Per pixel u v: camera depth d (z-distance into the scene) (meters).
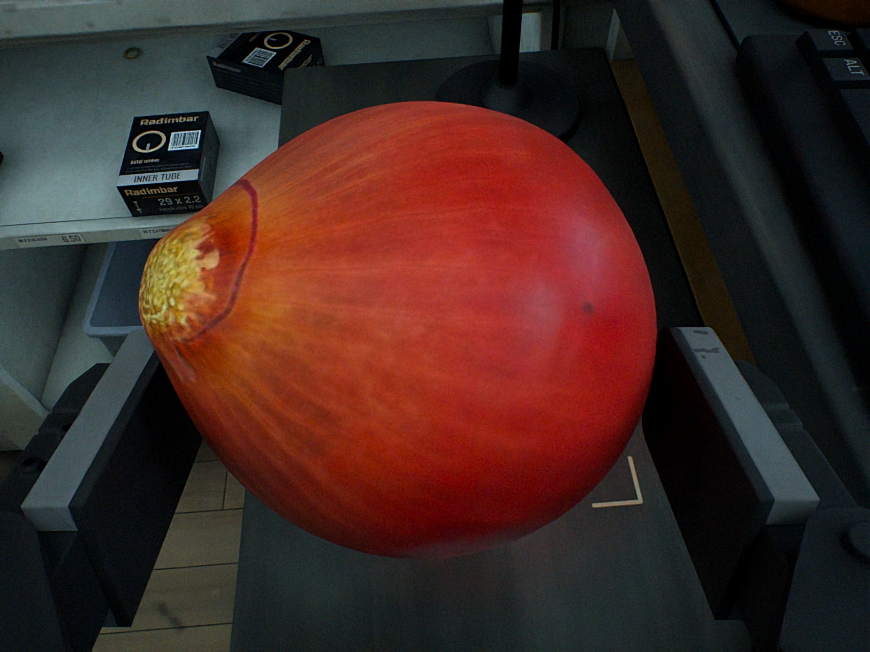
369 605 0.320
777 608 0.075
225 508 1.140
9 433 1.130
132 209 0.775
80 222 0.783
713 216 0.328
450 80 0.526
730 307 0.412
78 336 1.227
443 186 0.081
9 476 0.083
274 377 0.077
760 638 0.079
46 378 1.176
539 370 0.080
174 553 1.099
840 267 0.255
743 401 0.090
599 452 0.091
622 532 0.336
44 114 0.899
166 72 0.944
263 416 0.079
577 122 0.499
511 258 0.080
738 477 0.081
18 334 1.105
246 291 0.076
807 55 0.321
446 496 0.083
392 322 0.077
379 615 0.317
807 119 0.298
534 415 0.081
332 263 0.077
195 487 1.163
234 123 0.876
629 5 0.427
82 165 0.839
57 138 0.870
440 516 0.085
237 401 0.080
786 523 0.078
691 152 0.349
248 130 0.868
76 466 0.079
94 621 0.080
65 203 0.802
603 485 0.350
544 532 0.337
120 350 0.098
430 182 0.081
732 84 0.343
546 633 0.311
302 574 0.329
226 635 1.026
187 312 0.076
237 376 0.078
